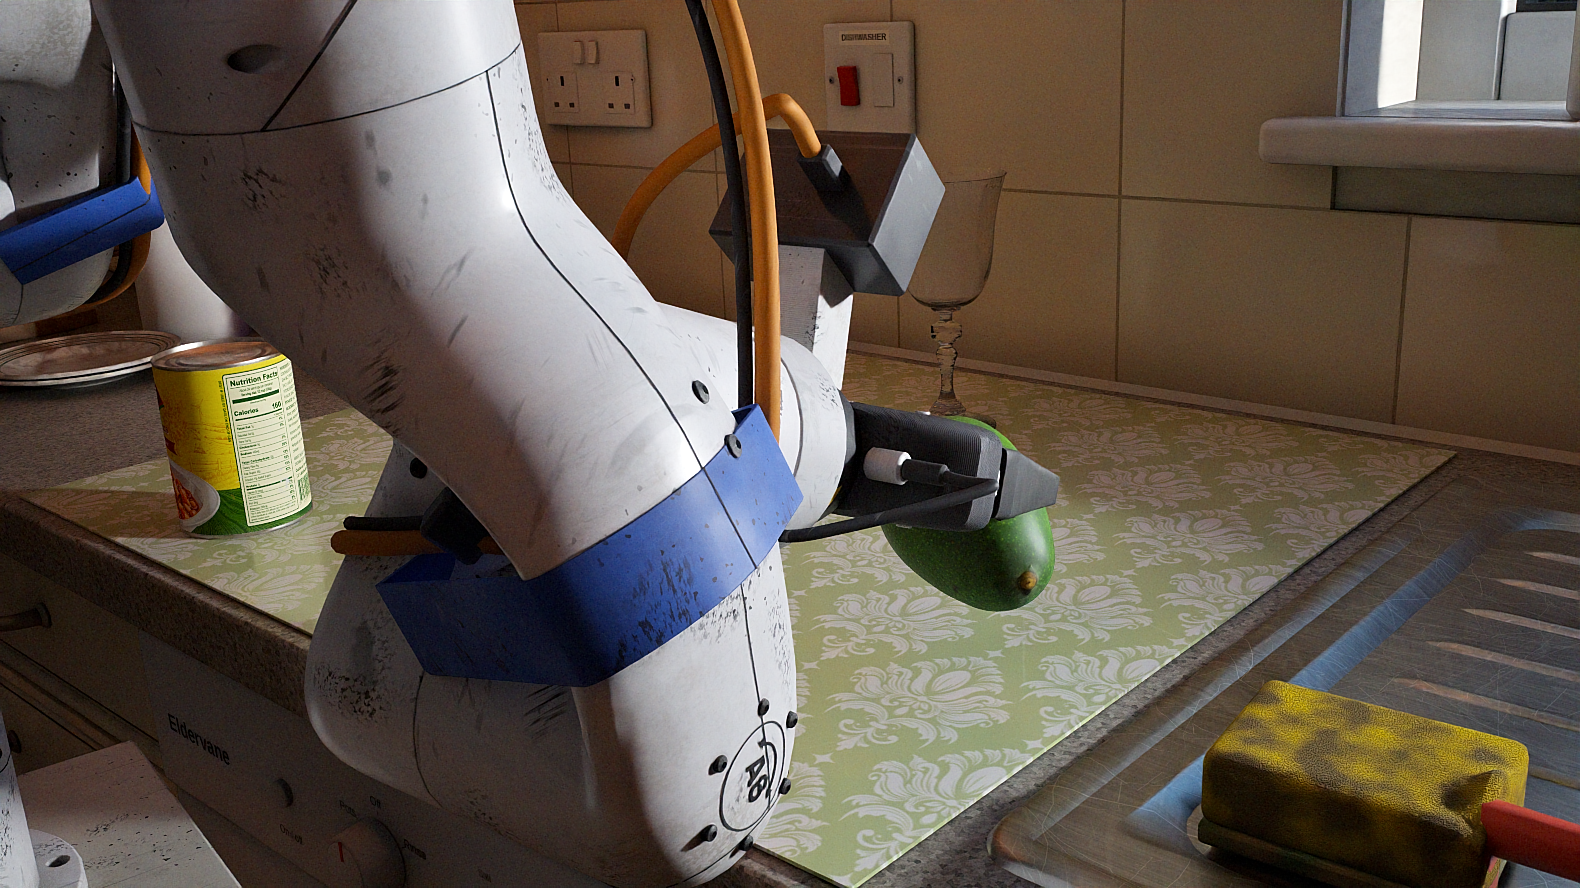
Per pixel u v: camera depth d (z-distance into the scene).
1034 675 0.628
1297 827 0.478
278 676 0.716
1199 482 0.856
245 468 0.833
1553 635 0.656
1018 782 0.549
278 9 0.273
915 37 1.107
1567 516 0.780
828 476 0.461
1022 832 0.509
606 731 0.323
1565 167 0.806
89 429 1.095
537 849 0.370
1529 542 0.761
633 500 0.313
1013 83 1.060
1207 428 0.957
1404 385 0.923
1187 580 0.718
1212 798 0.494
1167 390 1.037
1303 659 0.630
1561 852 0.434
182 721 0.886
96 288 0.528
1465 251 0.878
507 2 0.312
